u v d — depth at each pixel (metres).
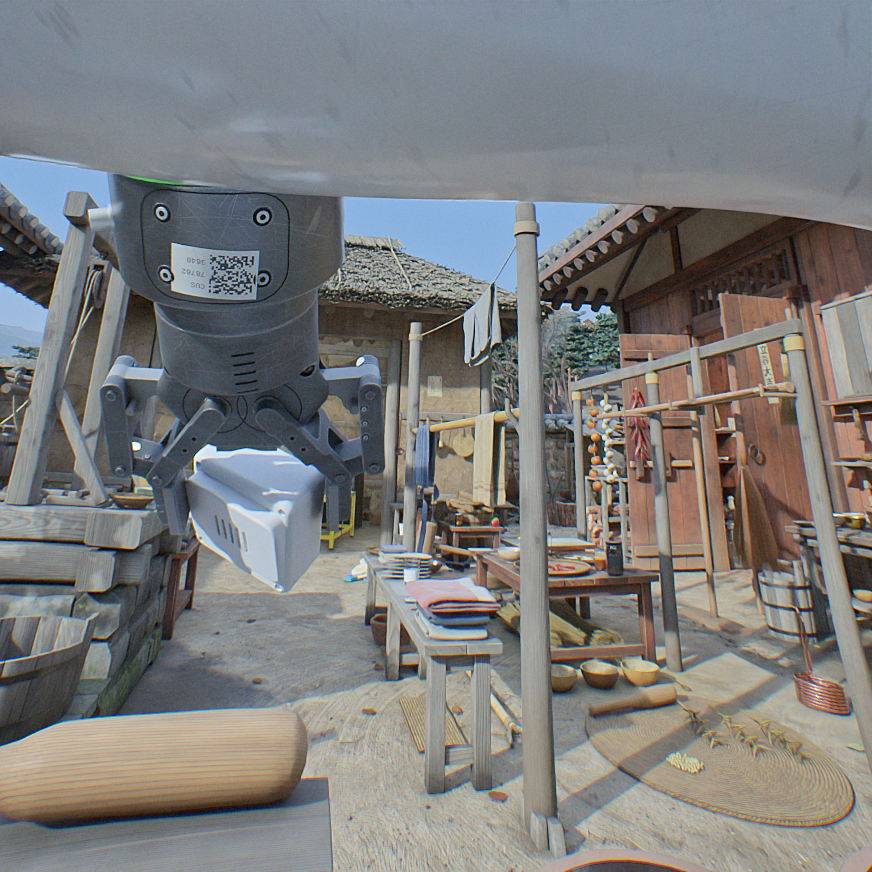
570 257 6.034
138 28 0.061
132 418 0.294
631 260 7.271
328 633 3.173
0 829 0.613
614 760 1.888
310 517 0.325
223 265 0.223
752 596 4.119
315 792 0.667
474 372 6.852
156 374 0.291
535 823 1.523
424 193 0.086
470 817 1.600
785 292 4.565
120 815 0.617
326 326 6.734
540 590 1.765
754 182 0.074
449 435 6.533
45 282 5.810
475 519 5.607
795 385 2.208
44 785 0.600
